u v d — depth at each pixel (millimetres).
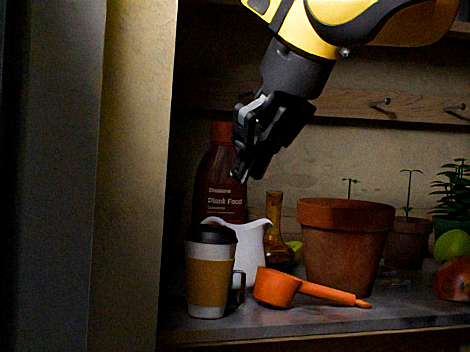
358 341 1392
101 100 1036
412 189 1975
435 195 2004
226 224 1478
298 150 1840
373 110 1867
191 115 1730
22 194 945
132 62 1049
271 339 1294
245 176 1238
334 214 1460
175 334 1226
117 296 1066
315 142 1856
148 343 1089
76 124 962
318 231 1481
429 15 1054
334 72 1861
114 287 1064
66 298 974
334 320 1343
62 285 971
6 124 987
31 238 952
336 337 1344
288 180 1836
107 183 1049
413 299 1522
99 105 972
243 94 1713
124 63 1045
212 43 1736
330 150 1874
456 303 1513
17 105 961
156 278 1086
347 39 1014
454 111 1960
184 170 1734
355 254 1475
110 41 1035
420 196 1986
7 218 979
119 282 1066
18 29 964
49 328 969
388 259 1793
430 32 1076
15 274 956
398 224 1767
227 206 1624
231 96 1722
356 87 1888
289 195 1840
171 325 1251
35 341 963
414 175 1974
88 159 971
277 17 1154
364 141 1909
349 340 1384
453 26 1766
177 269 1634
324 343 1365
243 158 1234
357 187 1911
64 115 956
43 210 955
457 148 2020
